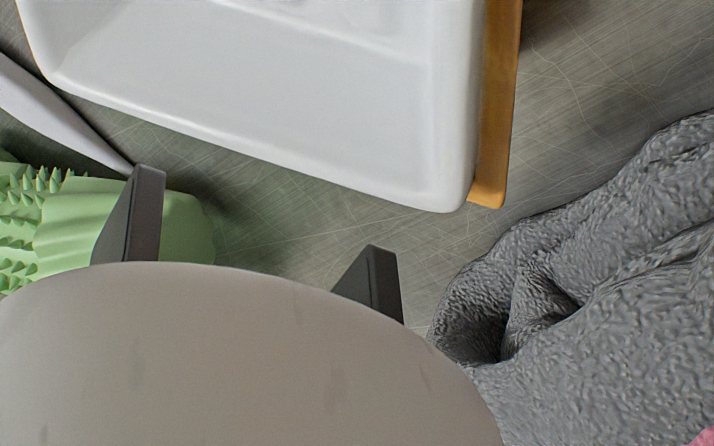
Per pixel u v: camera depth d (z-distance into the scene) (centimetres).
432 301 33.8
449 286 30.4
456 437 12.2
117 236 14.2
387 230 32.3
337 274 35.2
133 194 14.3
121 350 11.0
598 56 24.1
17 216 35.2
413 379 12.3
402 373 12.2
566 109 25.7
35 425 10.4
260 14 24.7
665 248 22.0
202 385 10.8
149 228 13.9
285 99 24.0
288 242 35.2
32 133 38.0
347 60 24.0
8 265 35.4
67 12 25.0
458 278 30.2
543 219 27.8
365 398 11.5
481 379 25.2
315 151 23.5
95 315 11.3
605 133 25.6
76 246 33.8
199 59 24.8
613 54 23.8
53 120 35.0
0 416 10.6
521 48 25.0
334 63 24.1
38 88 34.9
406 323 35.3
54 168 39.0
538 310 26.6
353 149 23.3
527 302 26.8
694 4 21.8
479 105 21.6
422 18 22.7
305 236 34.5
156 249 13.7
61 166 38.7
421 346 13.0
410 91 23.4
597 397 22.6
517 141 27.2
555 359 22.9
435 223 31.0
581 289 26.1
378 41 23.7
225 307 11.7
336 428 11.0
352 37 24.0
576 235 25.5
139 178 14.4
